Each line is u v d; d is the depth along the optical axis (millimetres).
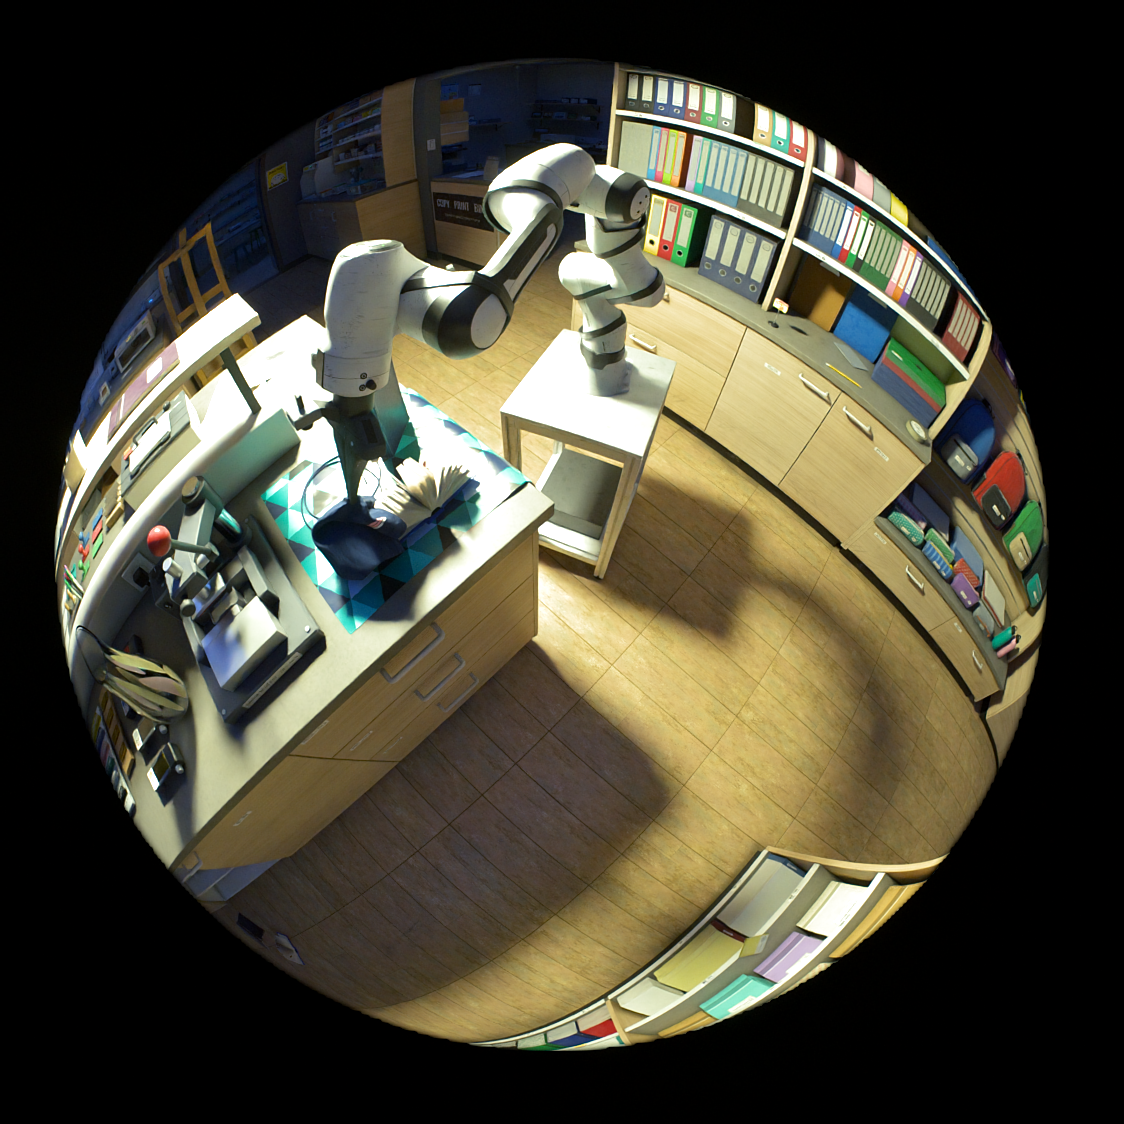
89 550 651
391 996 757
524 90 2858
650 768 1331
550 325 2501
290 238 3032
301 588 652
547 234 410
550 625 1575
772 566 1721
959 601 1228
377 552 600
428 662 837
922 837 1012
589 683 1476
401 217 2575
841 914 538
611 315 900
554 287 2785
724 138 967
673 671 1501
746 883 990
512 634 1198
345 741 756
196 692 541
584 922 1045
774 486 1867
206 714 525
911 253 674
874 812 1164
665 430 2068
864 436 1256
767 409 1554
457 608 773
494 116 3197
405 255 359
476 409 2093
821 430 1407
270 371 948
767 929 670
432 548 696
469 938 991
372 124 1833
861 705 1412
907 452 1127
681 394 1862
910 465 1145
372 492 747
